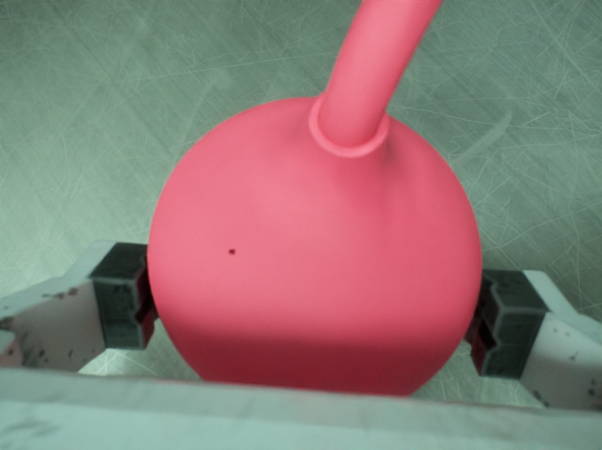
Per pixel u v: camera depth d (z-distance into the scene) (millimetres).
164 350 164
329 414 51
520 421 52
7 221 176
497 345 90
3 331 71
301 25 208
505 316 86
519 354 90
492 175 189
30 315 78
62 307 83
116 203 180
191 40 204
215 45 204
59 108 191
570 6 217
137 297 89
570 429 51
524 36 211
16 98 192
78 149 186
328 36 207
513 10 215
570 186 189
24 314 77
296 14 210
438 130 195
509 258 179
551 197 187
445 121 196
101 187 182
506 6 216
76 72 197
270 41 205
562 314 84
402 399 55
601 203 187
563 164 192
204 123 192
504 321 87
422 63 205
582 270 178
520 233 182
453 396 163
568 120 198
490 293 91
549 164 192
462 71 204
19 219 177
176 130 190
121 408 50
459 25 212
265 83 199
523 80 204
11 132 187
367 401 54
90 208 179
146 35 204
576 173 191
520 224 183
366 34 60
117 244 98
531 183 189
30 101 192
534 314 86
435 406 54
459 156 191
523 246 181
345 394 55
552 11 216
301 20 209
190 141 189
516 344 89
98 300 89
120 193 181
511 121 197
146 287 93
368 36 60
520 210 185
